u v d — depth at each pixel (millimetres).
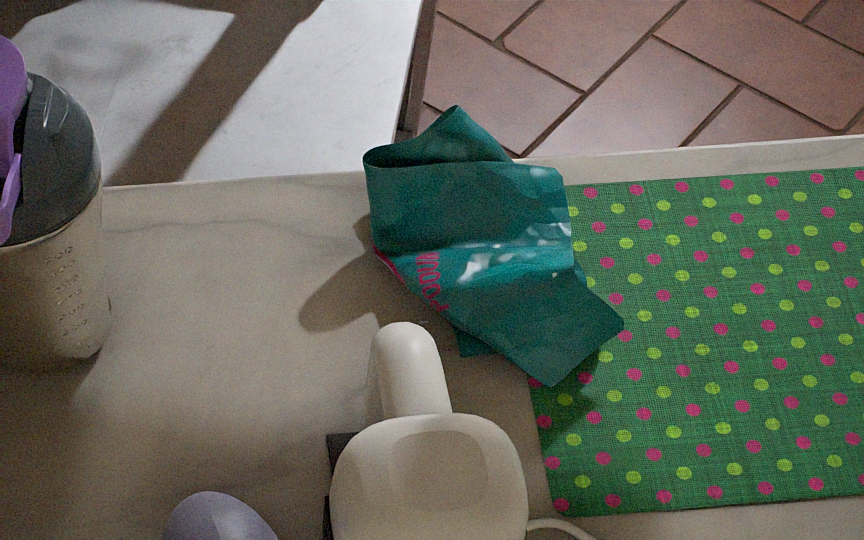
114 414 881
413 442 684
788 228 975
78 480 860
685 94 2135
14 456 864
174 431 878
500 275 891
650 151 1000
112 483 860
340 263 941
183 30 1168
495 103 2105
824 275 959
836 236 974
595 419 899
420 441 685
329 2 1192
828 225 978
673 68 2156
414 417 698
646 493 878
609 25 2188
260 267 936
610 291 943
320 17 1184
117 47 1156
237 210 955
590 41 2171
